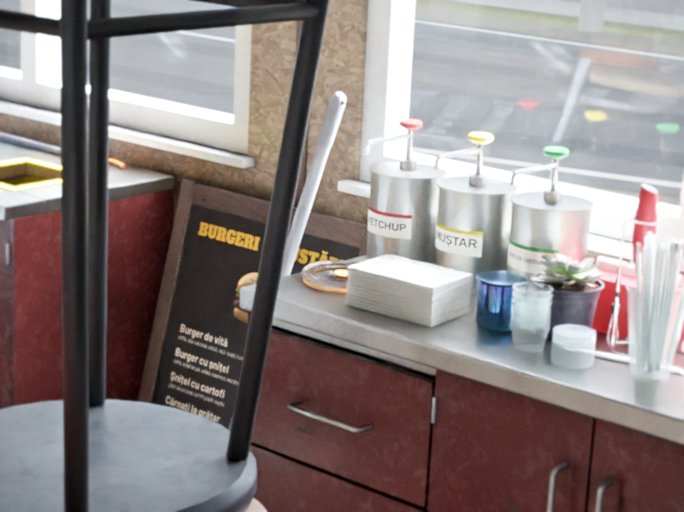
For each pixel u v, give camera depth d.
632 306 2.588
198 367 3.411
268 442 2.846
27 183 3.706
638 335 2.390
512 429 2.483
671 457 2.303
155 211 3.483
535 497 2.476
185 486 1.472
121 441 1.571
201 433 1.602
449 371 2.515
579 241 2.702
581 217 2.691
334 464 2.748
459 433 2.554
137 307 3.501
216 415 3.368
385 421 2.654
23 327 3.263
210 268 3.412
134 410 1.655
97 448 1.551
